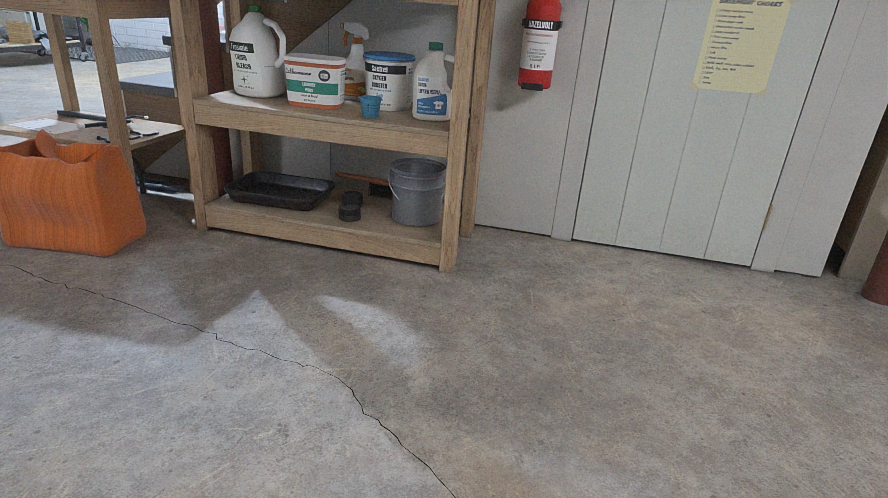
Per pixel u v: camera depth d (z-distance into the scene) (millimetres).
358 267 1858
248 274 1763
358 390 1299
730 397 1377
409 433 1186
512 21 1938
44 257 1772
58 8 1796
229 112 1832
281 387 1290
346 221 1941
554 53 1871
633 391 1369
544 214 2169
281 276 1766
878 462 1218
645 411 1306
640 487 1101
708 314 1741
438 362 1417
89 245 1782
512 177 2144
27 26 4615
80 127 1961
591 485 1096
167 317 1516
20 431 1126
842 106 1812
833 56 1766
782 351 1582
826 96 1810
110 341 1405
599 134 2010
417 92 1773
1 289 1589
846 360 1566
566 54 1938
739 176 1956
